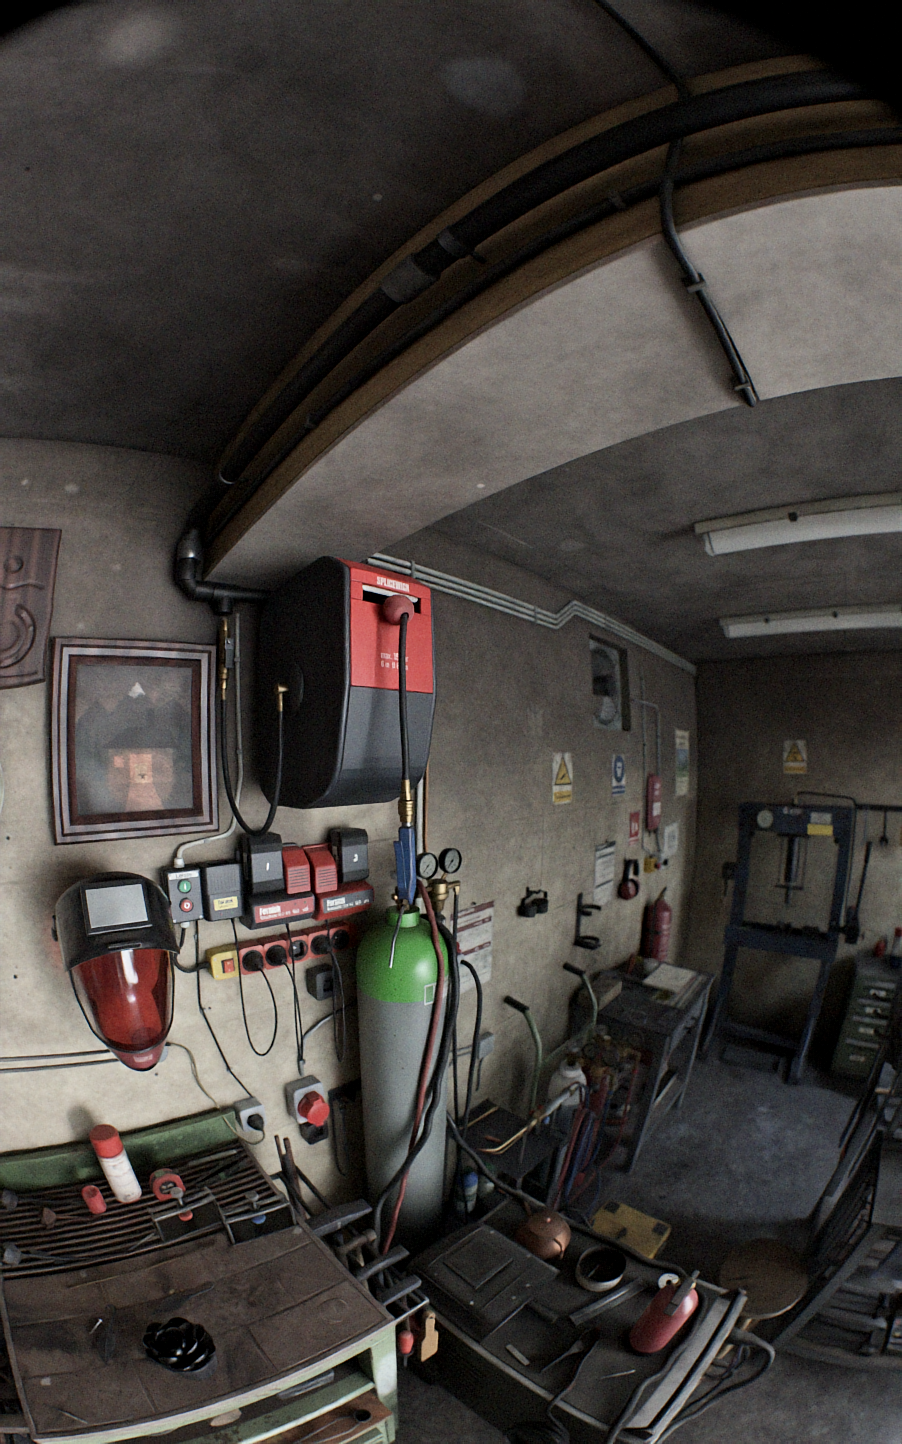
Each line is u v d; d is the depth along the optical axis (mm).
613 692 2101
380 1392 482
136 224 258
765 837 2629
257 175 227
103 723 817
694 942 3044
